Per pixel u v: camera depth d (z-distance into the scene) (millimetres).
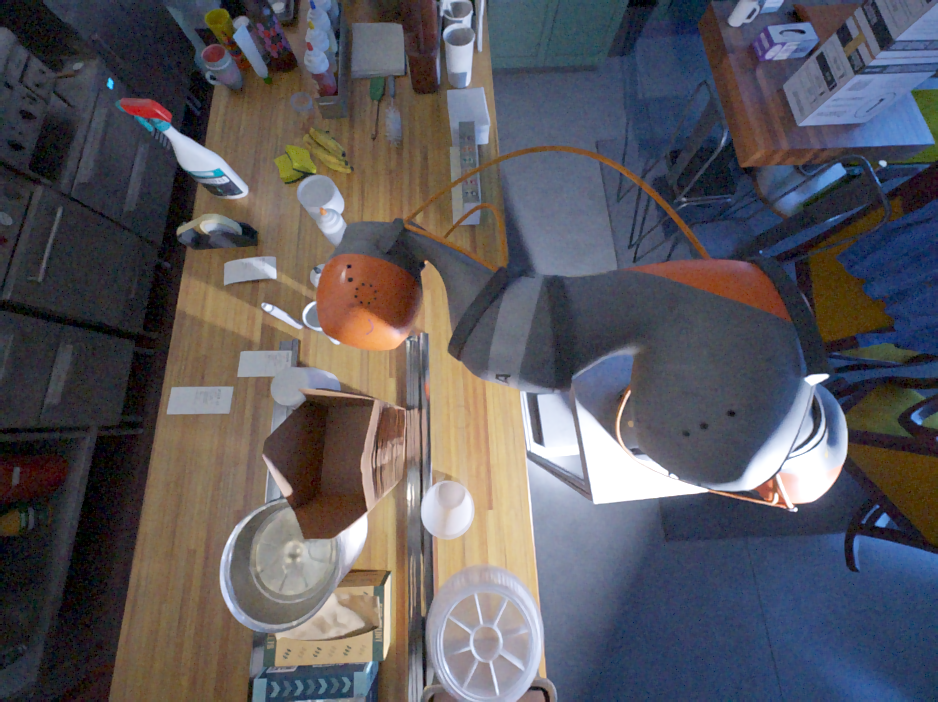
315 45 908
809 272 1706
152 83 1937
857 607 1634
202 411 806
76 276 1496
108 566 1670
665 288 266
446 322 870
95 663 1571
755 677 1564
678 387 257
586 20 2105
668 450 267
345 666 627
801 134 1398
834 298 1557
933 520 1319
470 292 294
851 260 1412
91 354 1566
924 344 1185
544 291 282
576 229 2144
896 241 1227
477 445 795
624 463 863
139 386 1891
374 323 314
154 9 1973
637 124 2350
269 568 588
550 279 293
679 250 2095
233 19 1044
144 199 1853
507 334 280
